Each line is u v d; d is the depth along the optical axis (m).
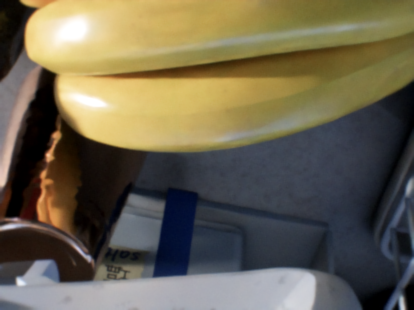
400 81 0.280
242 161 0.393
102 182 0.317
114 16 0.243
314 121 0.270
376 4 0.241
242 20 0.235
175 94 0.263
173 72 0.269
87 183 0.309
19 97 0.354
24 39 0.337
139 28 0.240
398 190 0.373
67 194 0.300
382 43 0.271
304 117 0.267
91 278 0.306
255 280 0.132
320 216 0.416
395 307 0.438
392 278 0.447
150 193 0.411
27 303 0.128
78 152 0.316
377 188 0.397
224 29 0.236
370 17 0.242
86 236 0.297
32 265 0.184
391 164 0.385
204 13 0.236
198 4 0.236
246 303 0.121
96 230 0.304
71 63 0.259
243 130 0.264
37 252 0.299
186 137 0.267
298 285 0.124
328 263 0.393
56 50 0.259
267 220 0.413
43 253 0.299
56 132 0.320
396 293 0.353
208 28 0.236
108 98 0.272
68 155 0.313
